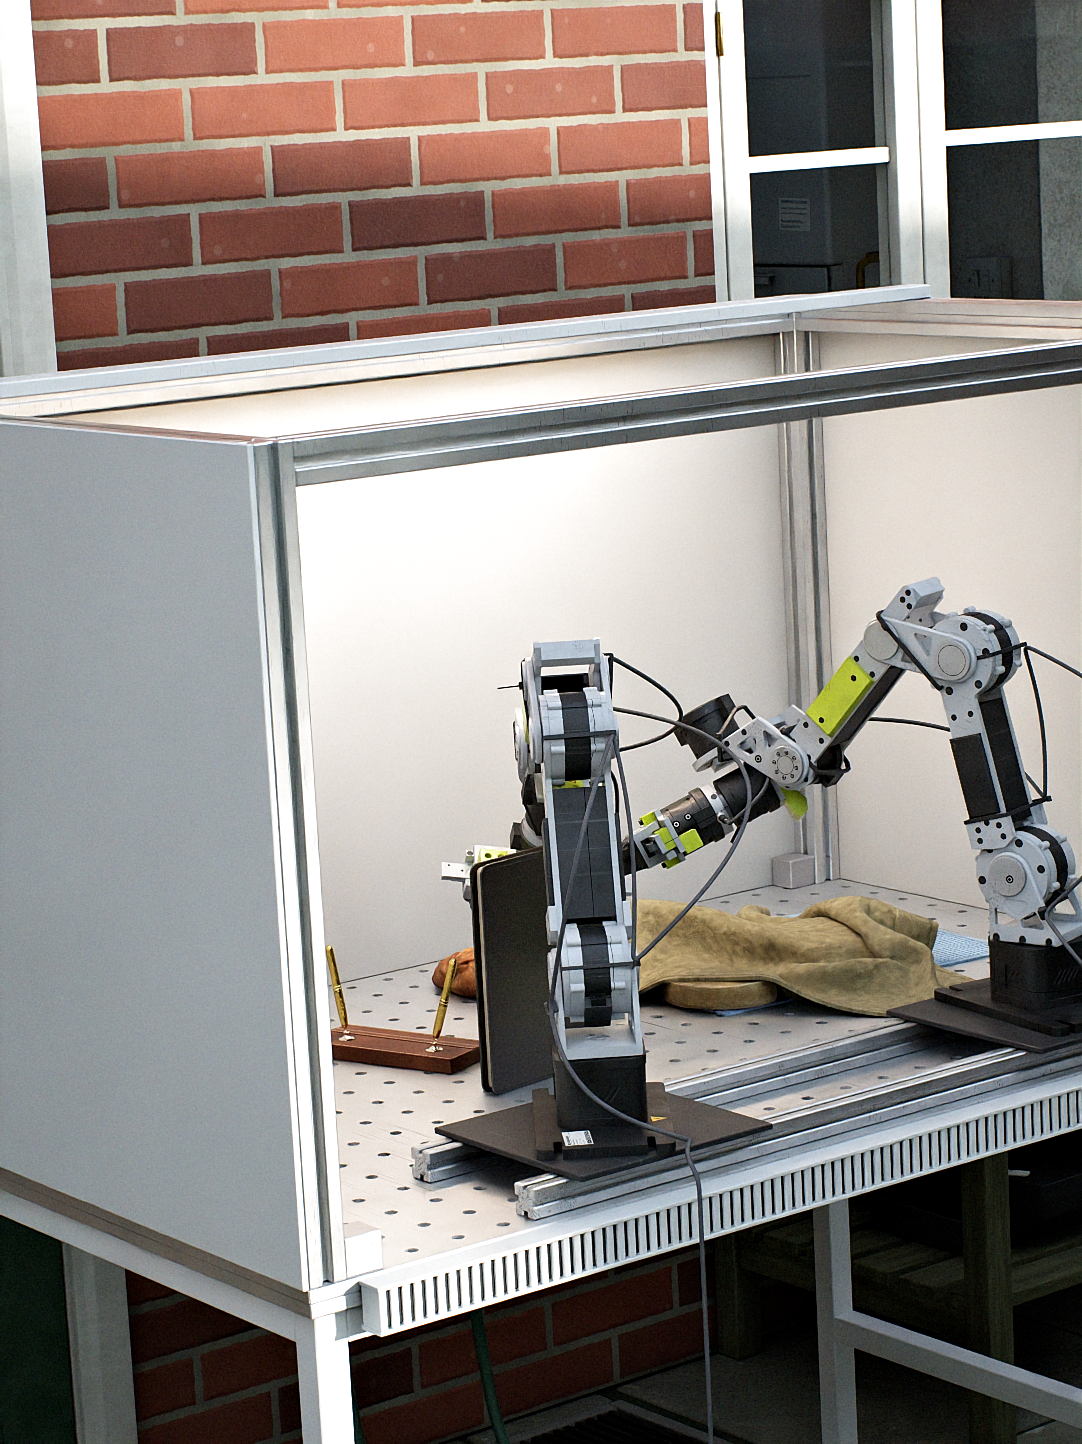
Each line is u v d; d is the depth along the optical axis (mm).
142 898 3306
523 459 4336
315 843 3143
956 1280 4895
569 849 3516
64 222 4408
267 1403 4780
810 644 4585
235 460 3075
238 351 4579
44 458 3329
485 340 3986
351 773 4237
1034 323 4199
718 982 4042
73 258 4421
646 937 4193
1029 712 4344
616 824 3526
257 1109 3202
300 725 3120
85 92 4407
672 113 4965
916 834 4533
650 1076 3803
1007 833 3793
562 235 4872
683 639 4513
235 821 3160
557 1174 3383
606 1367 5133
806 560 4566
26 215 4352
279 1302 3233
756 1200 3452
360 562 4212
